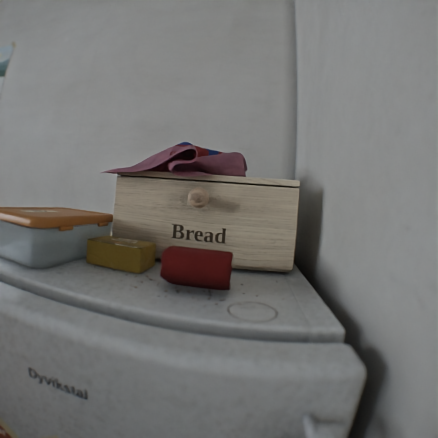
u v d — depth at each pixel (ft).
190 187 1.458
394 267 0.629
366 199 0.872
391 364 0.531
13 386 0.621
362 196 0.909
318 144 1.630
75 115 2.843
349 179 1.058
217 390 0.549
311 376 0.530
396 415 0.438
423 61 0.515
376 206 0.787
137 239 1.473
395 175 0.676
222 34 2.697
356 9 0.913
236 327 0.761
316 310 0.883
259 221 1.399
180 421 0.552
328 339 0.720
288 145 2.521
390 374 0.522
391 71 0.685
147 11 2.846
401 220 0.625
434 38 0.458
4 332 0.637
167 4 2.821
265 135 2.555
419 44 0.522
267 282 1.241
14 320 0.633
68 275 1.015
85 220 1.302
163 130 2.686
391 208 0.687
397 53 0.638
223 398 0.546
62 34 2.996
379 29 0.735
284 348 0.636
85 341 0.604
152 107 2.723
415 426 0.364
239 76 2.634
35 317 0.639
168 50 2.759
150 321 0.793
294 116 2.534
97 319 0.702
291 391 0.528
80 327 0.637
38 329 0.620
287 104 2.552
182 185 1.464
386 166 0.734
